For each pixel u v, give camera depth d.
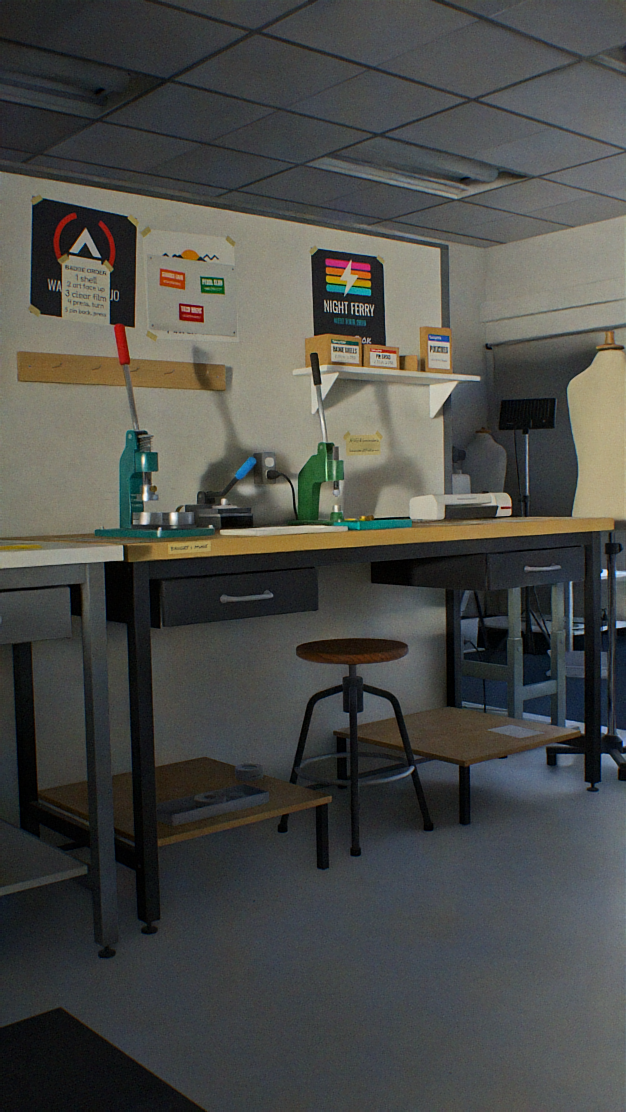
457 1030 2.012
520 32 4.113
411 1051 1.939
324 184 6.180
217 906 2.655
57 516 3.041
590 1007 2.085
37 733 3.024
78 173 5.833
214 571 2.577
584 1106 1.745
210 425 3.359
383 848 3.063
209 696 3.392
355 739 3.057
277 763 3.575
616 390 3.720
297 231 3.549
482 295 7.926
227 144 5.419
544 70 4.520
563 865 2.885
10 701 2.969
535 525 3.273
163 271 3.220
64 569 2.273
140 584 2.440
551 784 3.678
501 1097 1.780
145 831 2.471
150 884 2.484
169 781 3.068
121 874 2.893
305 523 3.283
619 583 7.081
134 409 2.864
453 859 2.957
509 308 7.697
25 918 2.596
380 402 3.812
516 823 3.260
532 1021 2.037
